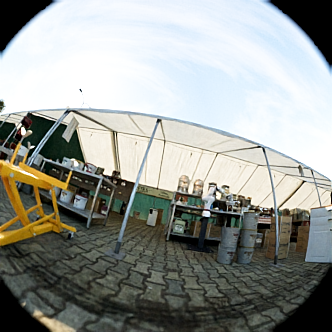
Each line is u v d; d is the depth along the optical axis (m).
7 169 0.297
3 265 0.159
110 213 4.402
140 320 0.288
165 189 6.234
